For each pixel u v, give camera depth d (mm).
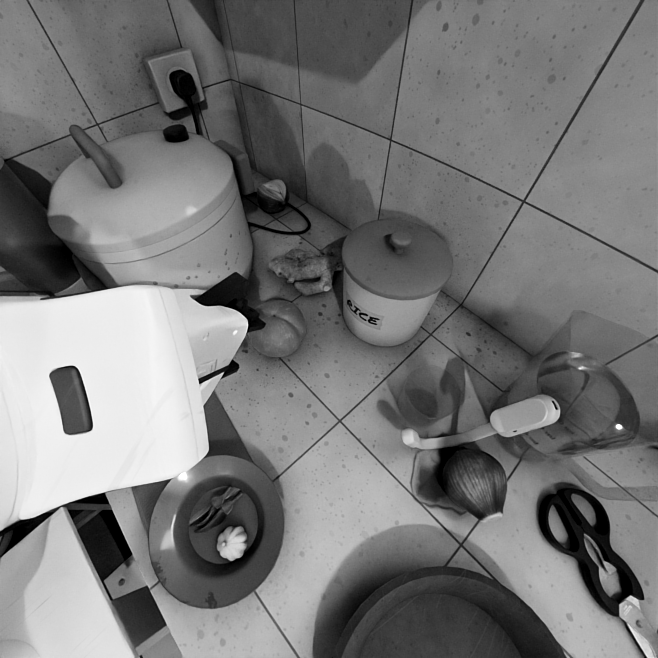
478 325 460
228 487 339
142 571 298
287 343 388
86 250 317
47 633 342
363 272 343
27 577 375
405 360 431
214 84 557
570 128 241
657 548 289
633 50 185
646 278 261
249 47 475
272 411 396
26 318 81
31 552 392
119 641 339
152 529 293
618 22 183
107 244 307
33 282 458
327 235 583
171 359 88
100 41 407
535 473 340
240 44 486
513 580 284
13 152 421
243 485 332
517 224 332
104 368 83
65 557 390
